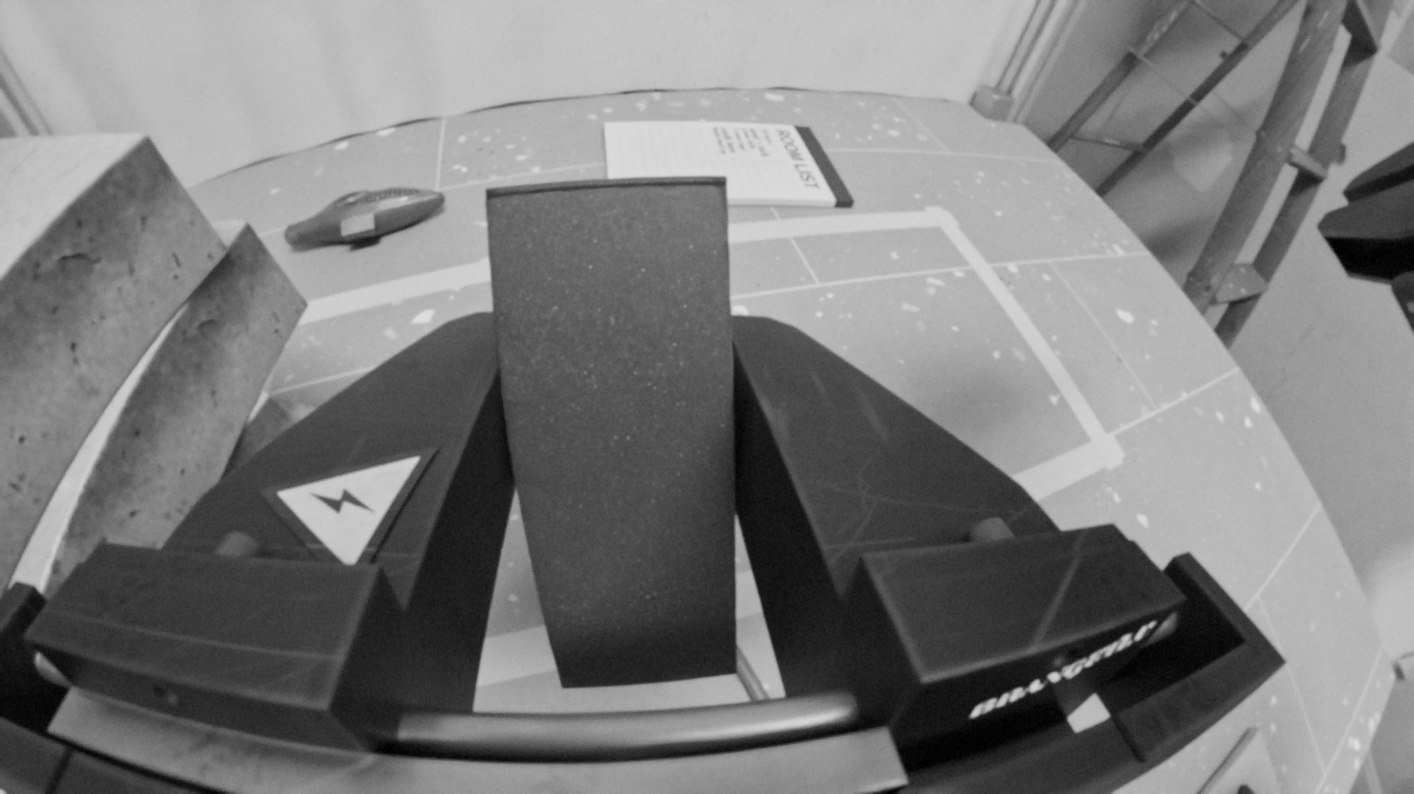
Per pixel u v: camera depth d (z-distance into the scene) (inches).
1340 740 7.75
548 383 3.14
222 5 9.60
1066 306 15.45
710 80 19.57
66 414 2.51
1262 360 40.55
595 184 2.89
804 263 14.36
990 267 15.77
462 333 3.41
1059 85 47.71
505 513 3.16
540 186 2.84
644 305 3.11
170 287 3.42
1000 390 12.89
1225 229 25.95
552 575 3.50
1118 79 30.41
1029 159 21.47
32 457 2.19
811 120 19.39
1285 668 9.12
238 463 4.75
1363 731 7.81
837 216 15.83
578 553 3.48
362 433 2.32
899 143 19.52
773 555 2.65
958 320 14.08
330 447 2.19
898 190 17.36
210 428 4.16
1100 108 52.22
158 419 3.44
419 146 15.62
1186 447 12.96
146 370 3.25
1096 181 56.96
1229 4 31.13
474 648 2.26
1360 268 4.20
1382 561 27.40
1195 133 41.41
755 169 16.11
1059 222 18.55
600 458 3.31
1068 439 12.35
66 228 2.19
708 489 3.49
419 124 16.43
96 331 2.71
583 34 16.13
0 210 2.04
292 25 11.50
